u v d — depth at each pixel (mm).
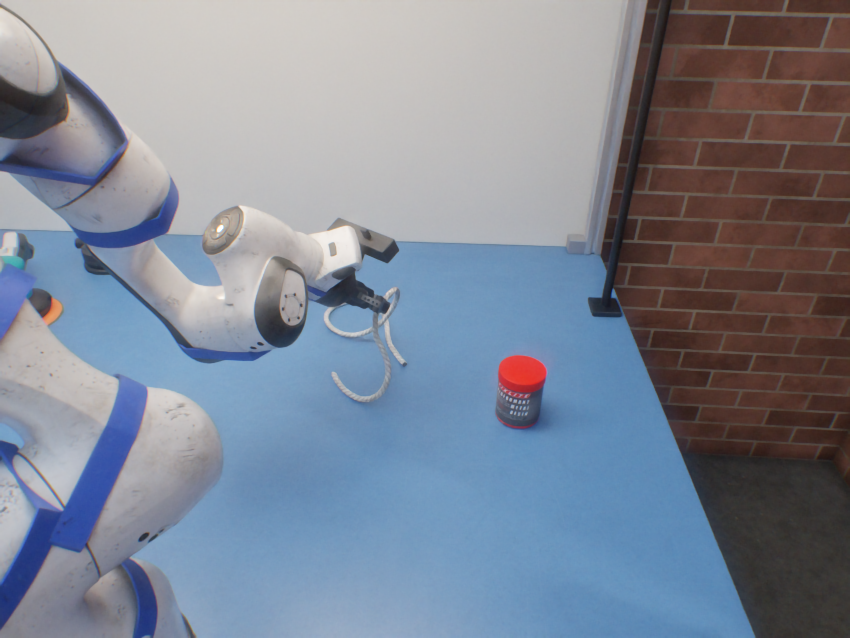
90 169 576
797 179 1568
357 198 1522
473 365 1159
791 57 1417
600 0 1266
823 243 1657
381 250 915
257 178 1505
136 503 443
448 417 1041
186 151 1475
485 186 1492
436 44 1324
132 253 673
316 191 1517
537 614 753
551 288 1397
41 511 398
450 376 1131
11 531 395
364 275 1435
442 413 1049
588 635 732
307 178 1499
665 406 1994
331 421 1029
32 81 453
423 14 1293
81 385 440
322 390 1094
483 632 733
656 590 781
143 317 1278
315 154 1466
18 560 386
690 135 1526
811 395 1933
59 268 1443
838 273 1702
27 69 449
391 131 1429
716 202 1615
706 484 1985
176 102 1413
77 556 417
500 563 811
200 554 816
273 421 1027
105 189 590
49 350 437
